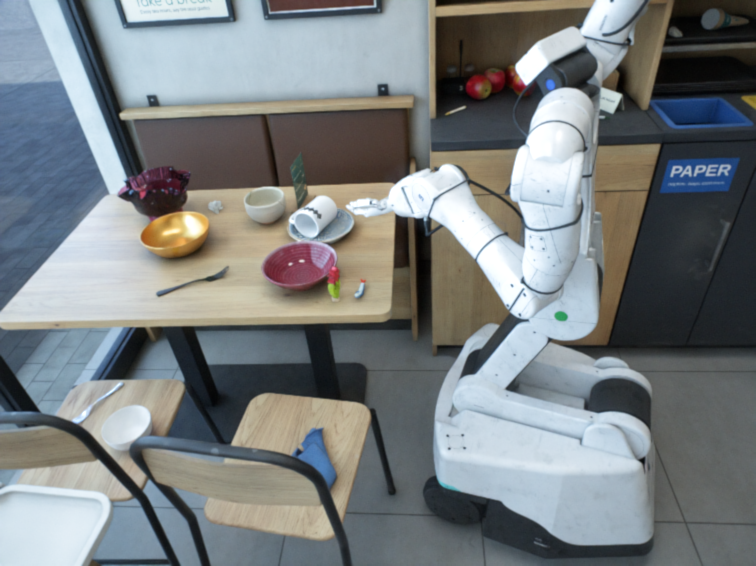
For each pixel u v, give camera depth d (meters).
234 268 1.512
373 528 1.653
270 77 2.107
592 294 1.152
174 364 2.271
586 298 1.163
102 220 1.780
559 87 0.967
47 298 1.461
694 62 1.925
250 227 1.680
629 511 1.400
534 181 0.858
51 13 2.015
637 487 1.368
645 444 1.351
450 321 2.053
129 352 2.271
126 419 1.431
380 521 1.669
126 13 1.986
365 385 2.095
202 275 1.496
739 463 1.739
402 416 1.978
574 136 0.856
